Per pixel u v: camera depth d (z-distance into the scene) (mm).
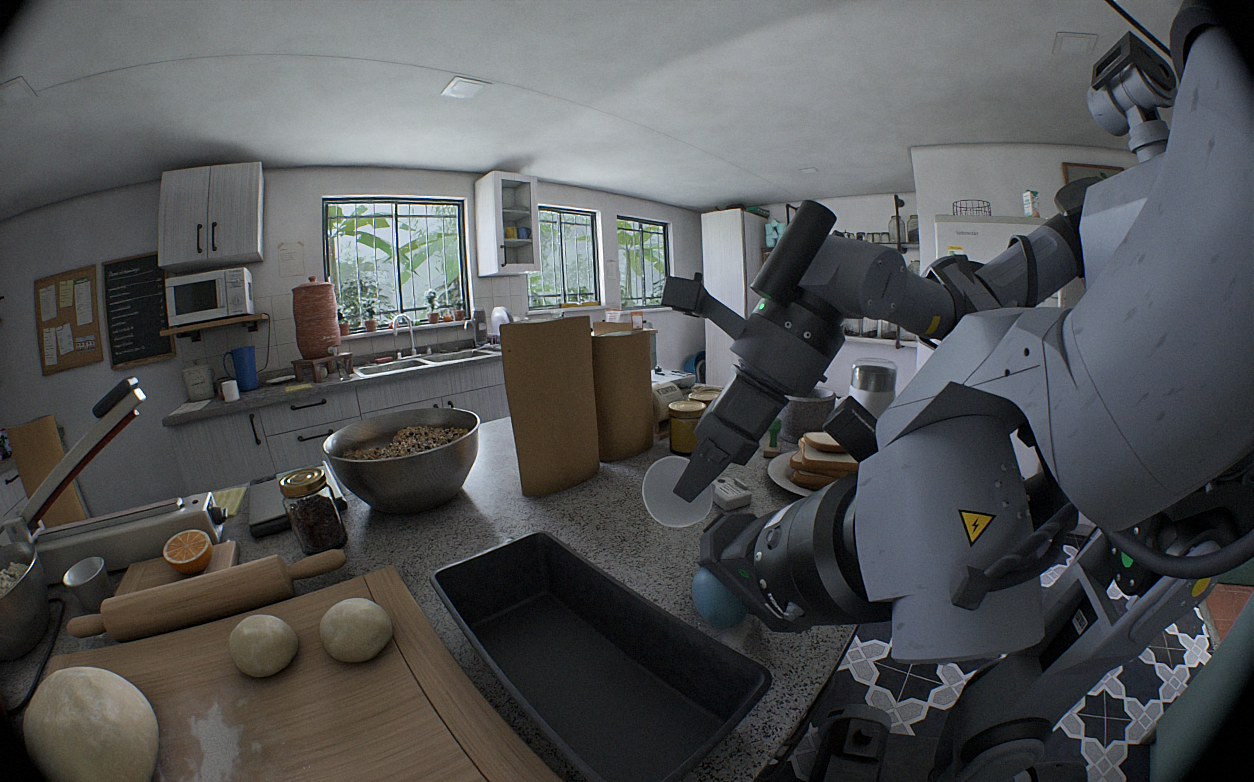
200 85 660
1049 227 304
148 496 1225
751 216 3657
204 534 323
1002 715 221
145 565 258
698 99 1592
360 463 455
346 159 1800
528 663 282
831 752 545
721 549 277
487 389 2233
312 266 1892
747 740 194
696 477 345
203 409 1178
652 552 447
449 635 309
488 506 567
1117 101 113
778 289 301
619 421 709
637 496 588
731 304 3796
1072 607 234
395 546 450
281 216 1699
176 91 607
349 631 238
